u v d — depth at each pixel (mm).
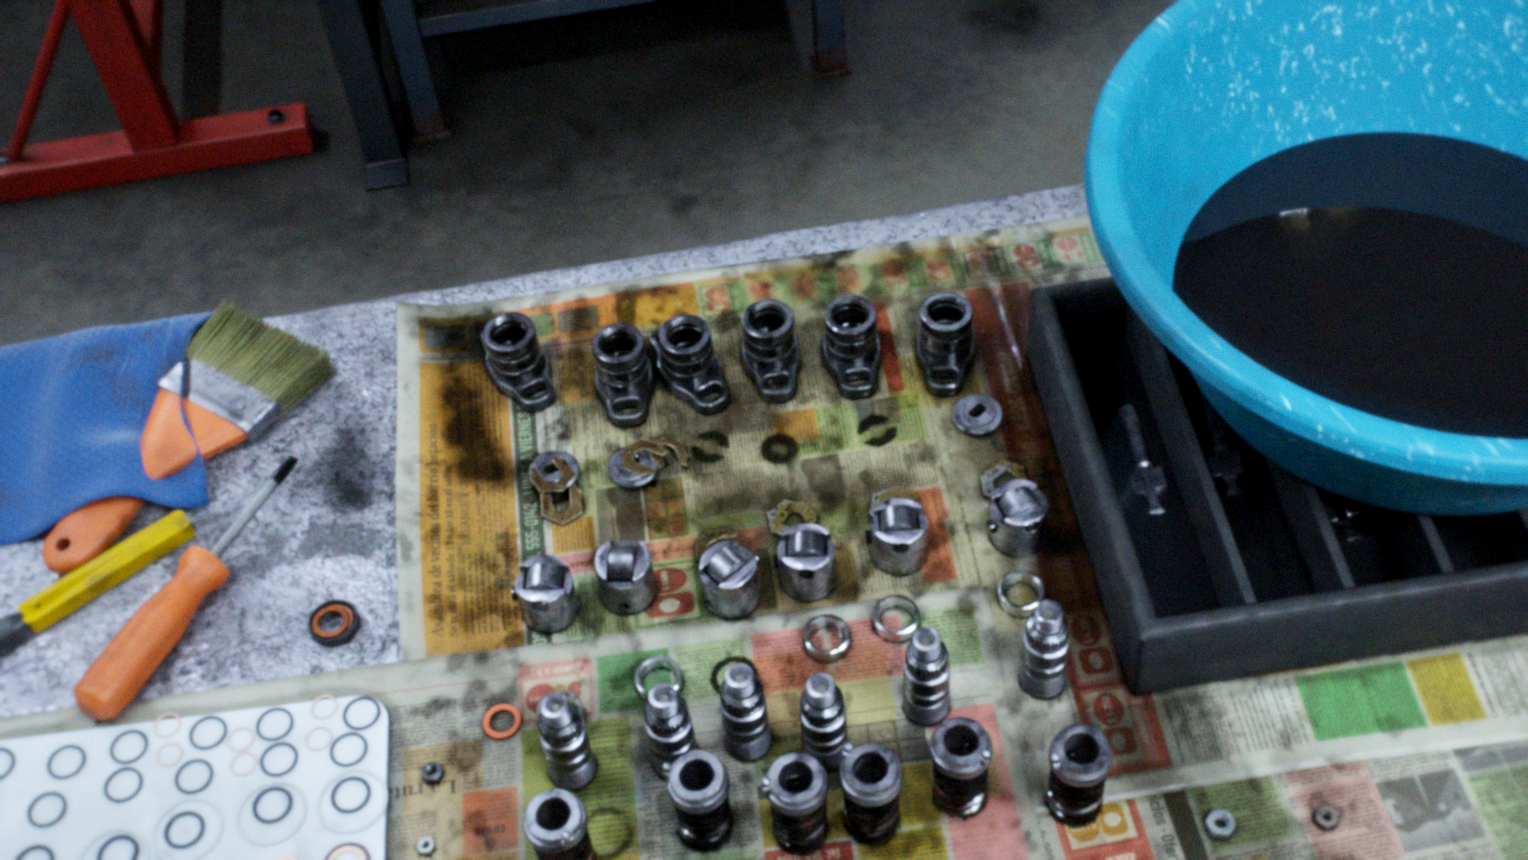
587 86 2661
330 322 1197
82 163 2552
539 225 2499
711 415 1131
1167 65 1048
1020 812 963
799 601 1048
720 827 950
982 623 1033
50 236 2536
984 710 999
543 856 928
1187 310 920
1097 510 1012
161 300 2453
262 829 976
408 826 977
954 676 1013
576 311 1188
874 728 997
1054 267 1189
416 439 1124
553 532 1085
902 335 1161
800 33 2706
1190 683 999
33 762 1008
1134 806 962
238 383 1145
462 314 1192
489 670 1031
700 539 1074
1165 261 1059
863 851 955
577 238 2481
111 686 1012
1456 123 1120
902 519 1034
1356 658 1005
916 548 1039
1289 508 1038
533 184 2547
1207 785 967
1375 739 978
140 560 1082
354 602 1065
